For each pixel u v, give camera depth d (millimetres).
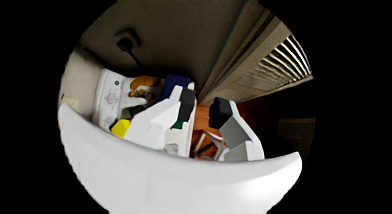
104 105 430
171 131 538
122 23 186
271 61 181
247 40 190
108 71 416
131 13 150
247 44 200
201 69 589
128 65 578
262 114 1460
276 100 1486
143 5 128
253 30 145
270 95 1494
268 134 1425
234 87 480
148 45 370
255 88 423
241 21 144
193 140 1426
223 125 57
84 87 328
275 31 71
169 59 506
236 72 314
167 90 450
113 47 331
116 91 508
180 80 455
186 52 424
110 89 460
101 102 407
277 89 340
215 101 61
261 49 153
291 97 1499
